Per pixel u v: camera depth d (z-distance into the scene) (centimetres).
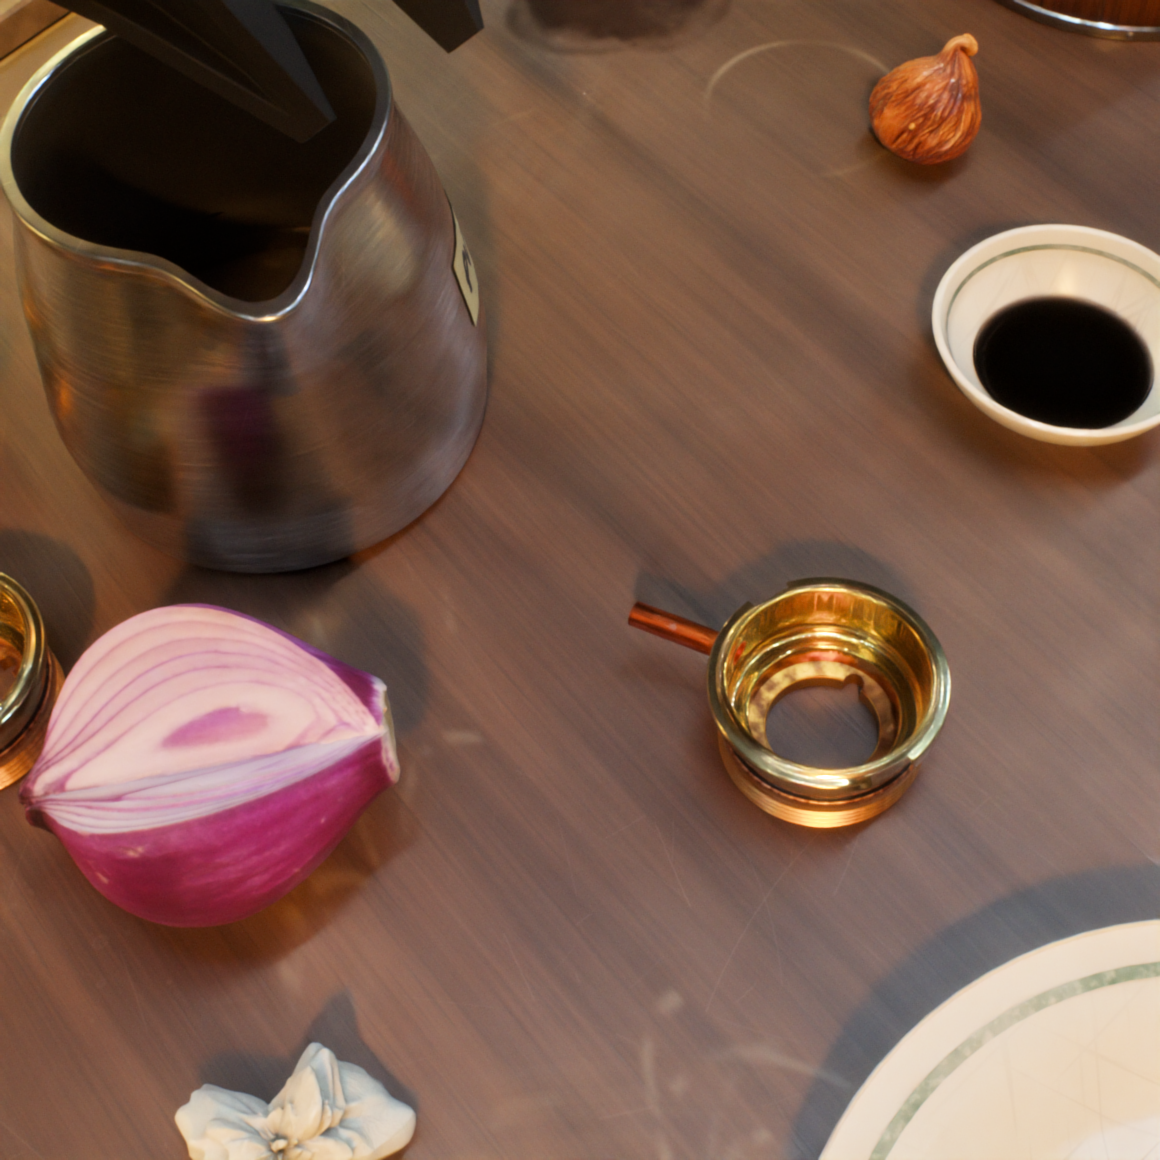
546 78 53.8
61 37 60.8
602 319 48.1
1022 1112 34.3
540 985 37.5
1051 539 43.2
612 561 43.6
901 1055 34.2
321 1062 34.6
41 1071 37.0
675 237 49.7
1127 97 52.0
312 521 41.6
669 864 38.9
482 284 49.1
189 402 38.0
